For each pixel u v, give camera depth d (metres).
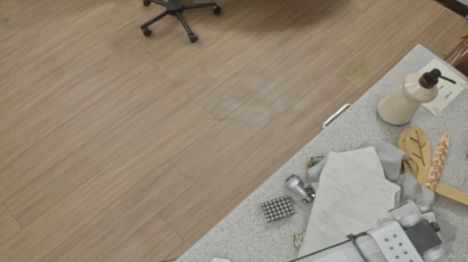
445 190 0.566
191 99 1.630
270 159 1.493
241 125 1.569
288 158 1.496
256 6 1.913
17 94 1.637
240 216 0.567
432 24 1.882
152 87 1.659
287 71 1.710
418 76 0.542
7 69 1.708
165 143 1.524
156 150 1.508
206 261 0.534
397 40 1.815
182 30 1.826
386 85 0.689
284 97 1.640
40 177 1.443
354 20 1.875
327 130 0.641
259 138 1.539
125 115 1.587
